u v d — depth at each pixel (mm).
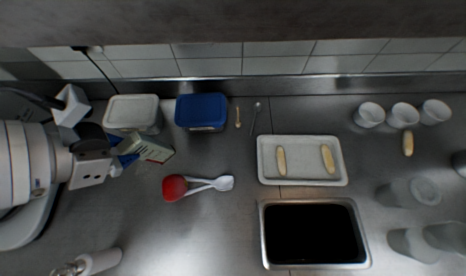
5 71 580
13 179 182
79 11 95
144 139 316
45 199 511
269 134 623
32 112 521
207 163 583
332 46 512
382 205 523
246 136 621
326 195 536
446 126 626
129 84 623
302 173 563
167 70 586
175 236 497
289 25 103
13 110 478
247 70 591
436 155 583
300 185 550
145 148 328
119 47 506
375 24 104
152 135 628
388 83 637
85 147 237
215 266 467
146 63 559
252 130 621
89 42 111
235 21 101
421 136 611
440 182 547
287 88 653
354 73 602
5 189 180
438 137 609
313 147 598
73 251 486
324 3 93
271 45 507
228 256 476
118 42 112
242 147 605
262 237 456
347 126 632
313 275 456
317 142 602
